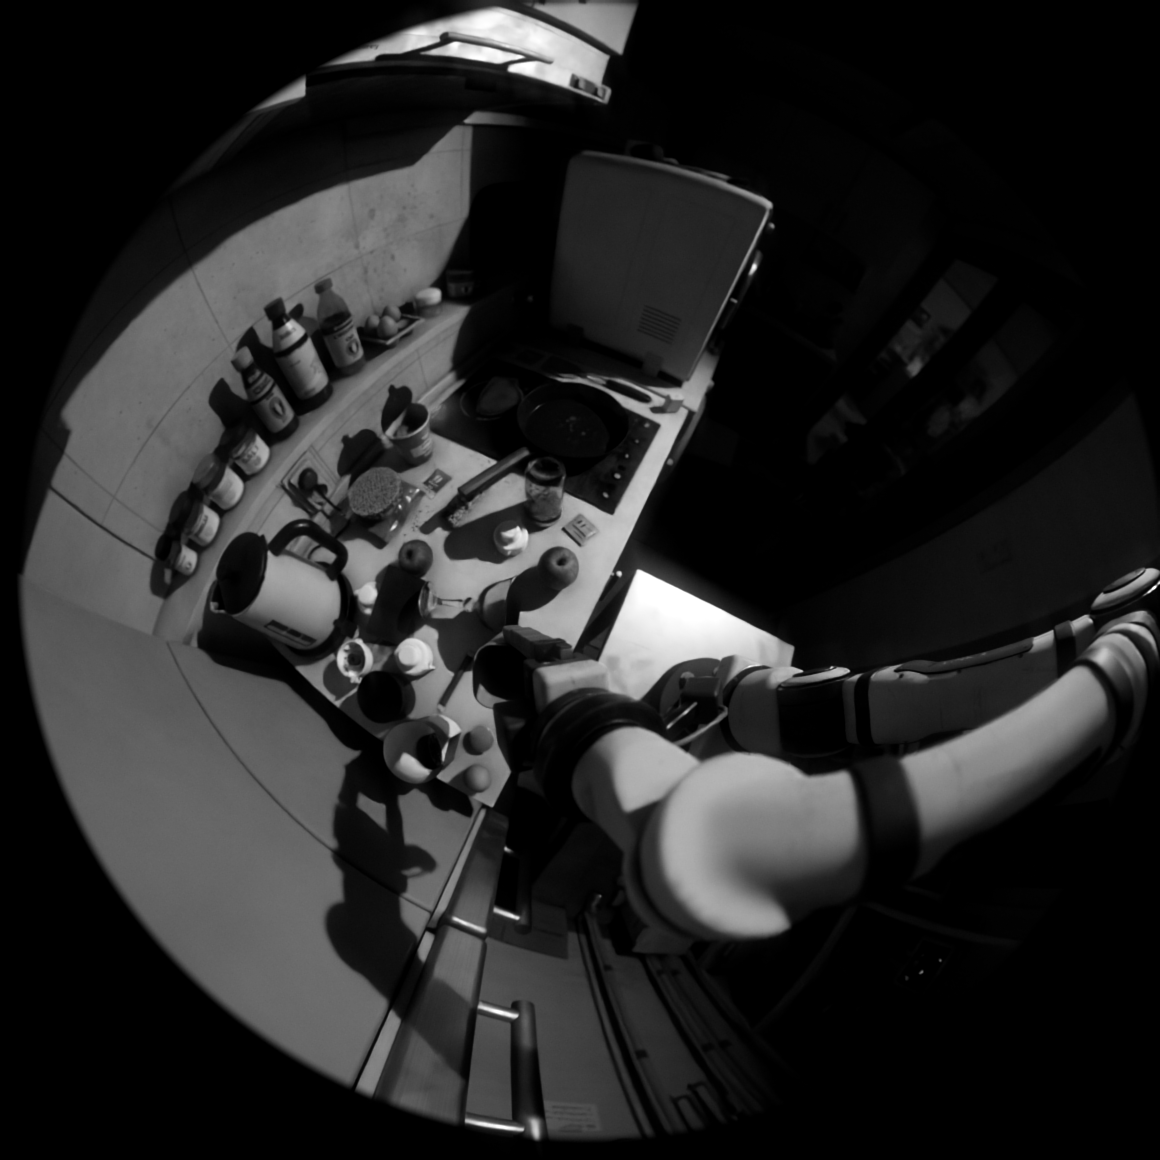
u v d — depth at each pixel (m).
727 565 1.651
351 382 0.434
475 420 0.649
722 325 0.638
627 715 0.145
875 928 0.284
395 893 0.176
